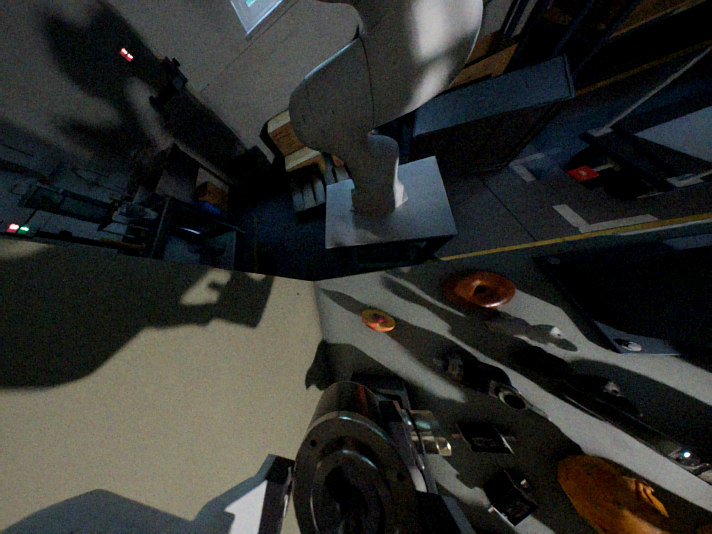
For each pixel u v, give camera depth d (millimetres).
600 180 820
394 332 340
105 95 1231
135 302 124
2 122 1081
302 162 1365
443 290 310
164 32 986
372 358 341
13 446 74
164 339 132
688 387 195
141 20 938
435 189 459
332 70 193
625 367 216
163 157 1566
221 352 170
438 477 253
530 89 721
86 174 1340
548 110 701
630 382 211
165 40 1015
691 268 155
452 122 830
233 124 1520
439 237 426
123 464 97
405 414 107
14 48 984
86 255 111
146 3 889
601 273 219
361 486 65
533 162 963
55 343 90
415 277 356
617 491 170
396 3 147
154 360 123
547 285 270
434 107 906
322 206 1565
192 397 136
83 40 983
